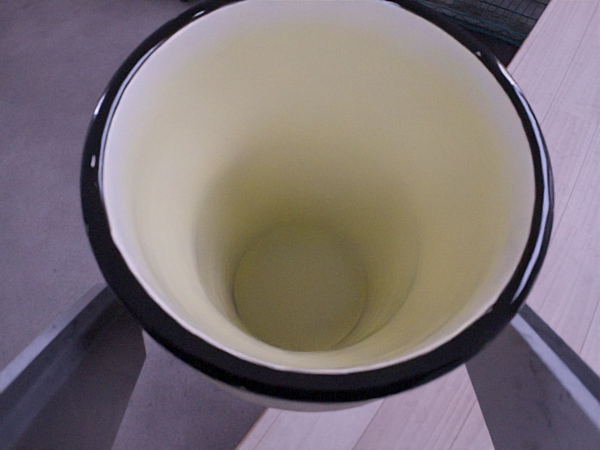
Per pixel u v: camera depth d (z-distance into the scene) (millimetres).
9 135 1652
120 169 75
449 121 97
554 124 342
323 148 128
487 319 63
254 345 93
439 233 106
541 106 354
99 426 73
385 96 106
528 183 74
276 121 116
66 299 1229
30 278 1274
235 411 1037
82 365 68
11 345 1155
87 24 2083
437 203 107
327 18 91
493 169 86
